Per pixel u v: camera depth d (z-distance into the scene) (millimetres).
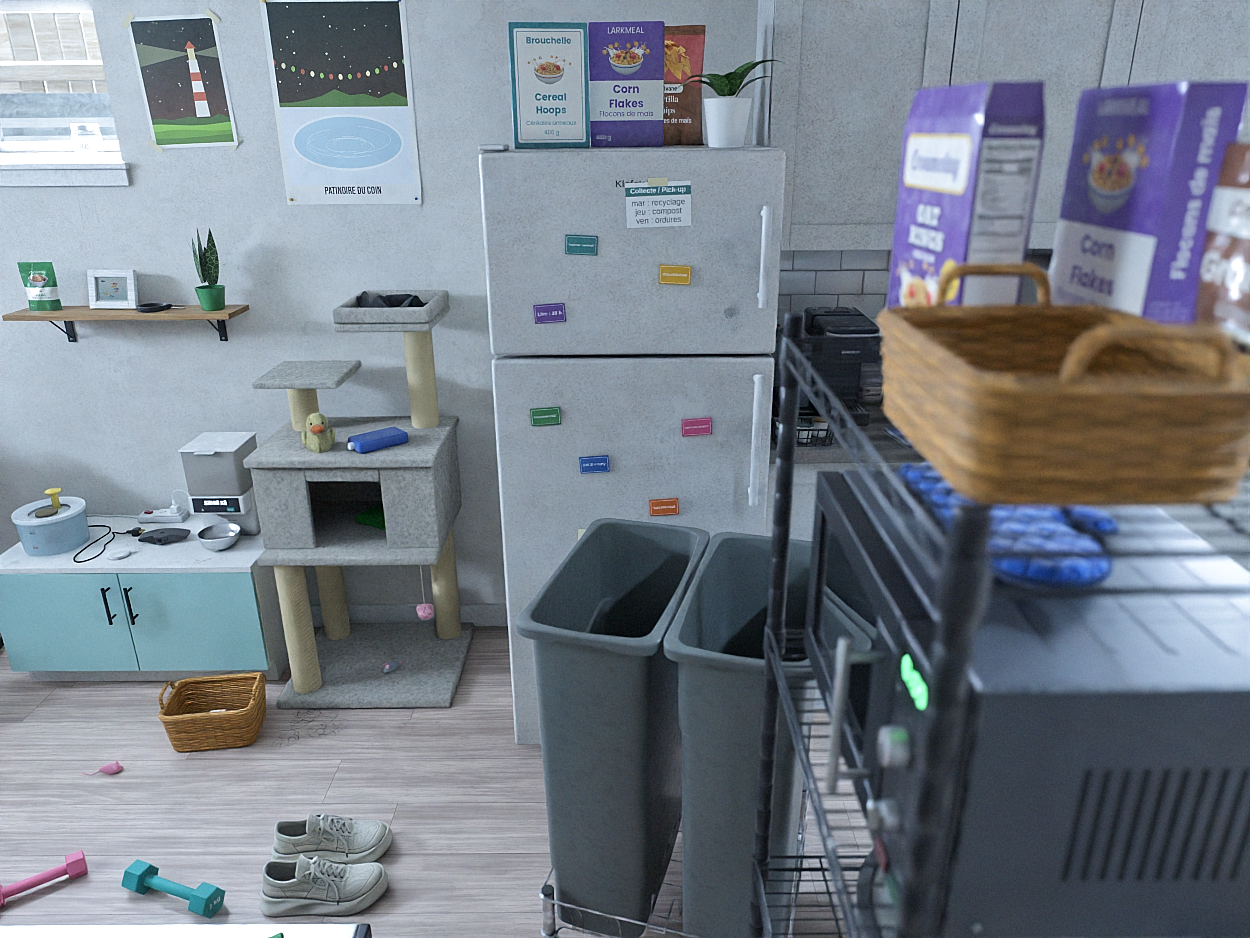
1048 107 2351
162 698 2602
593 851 1792
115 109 2654
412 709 2810
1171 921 775
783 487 1213
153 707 2830
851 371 985
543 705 1694
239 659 2862
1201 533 588
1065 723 701
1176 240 811
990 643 750
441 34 2581
